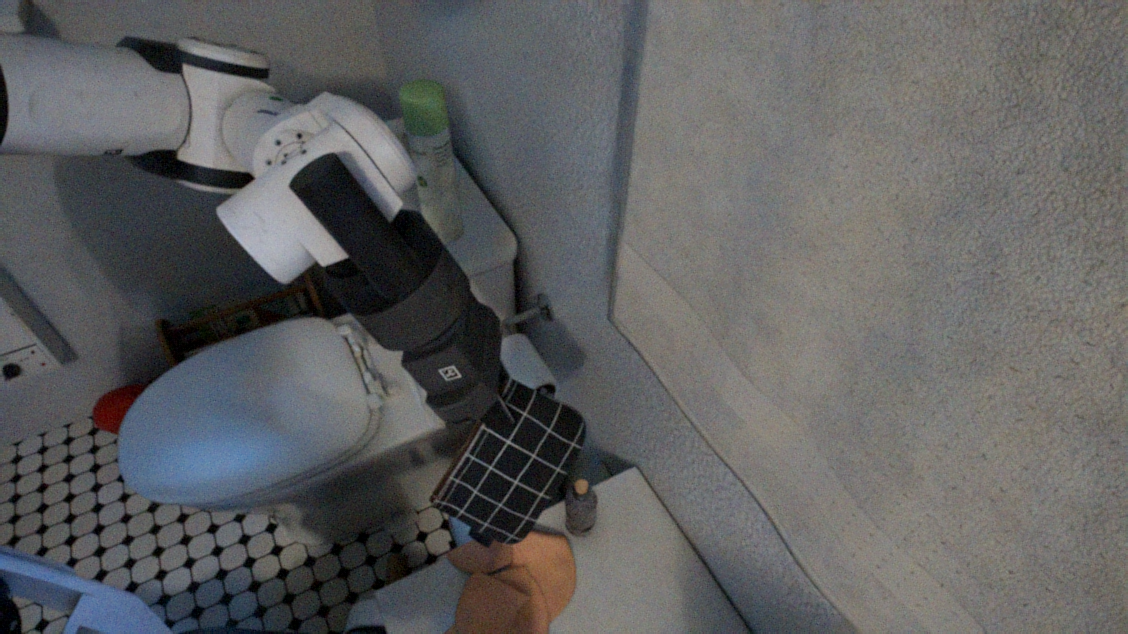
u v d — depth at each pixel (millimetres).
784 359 356
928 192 244
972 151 222
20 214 1274
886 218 265
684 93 351
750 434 414
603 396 909
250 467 1088
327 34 1334
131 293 1502
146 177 1348
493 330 564
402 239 424
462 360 501
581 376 965
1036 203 206
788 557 606
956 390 257
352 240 396
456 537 1165
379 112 1503
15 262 1330
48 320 1446
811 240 302
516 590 739
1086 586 240
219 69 559
